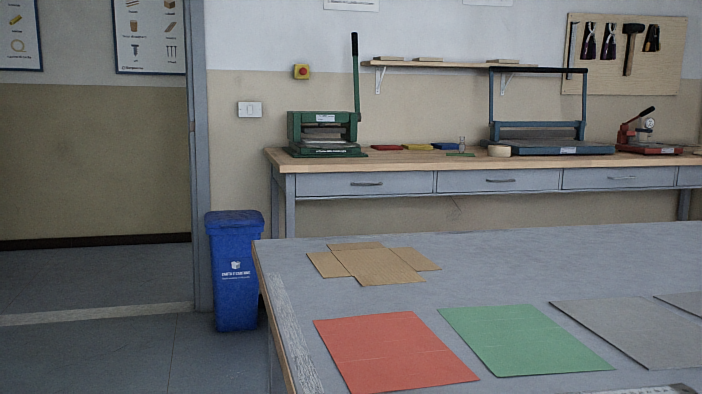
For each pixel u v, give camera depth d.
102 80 4.238
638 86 3.558
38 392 2.356
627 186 2.885
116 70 4.236
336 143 2.809
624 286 0.991
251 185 3.126
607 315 0.855
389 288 0.957
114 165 4.361
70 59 4.165
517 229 1.378
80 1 4.114
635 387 0.654
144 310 3.201
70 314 3.137
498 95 3.369
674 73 3.600
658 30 3.473
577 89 3.466
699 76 3.663
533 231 1.361
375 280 0.990
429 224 3.415
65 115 4.222
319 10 3.044
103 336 2.871
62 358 2.642
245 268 2.875
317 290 0.942
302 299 0.902
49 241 4.343
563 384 0.658
